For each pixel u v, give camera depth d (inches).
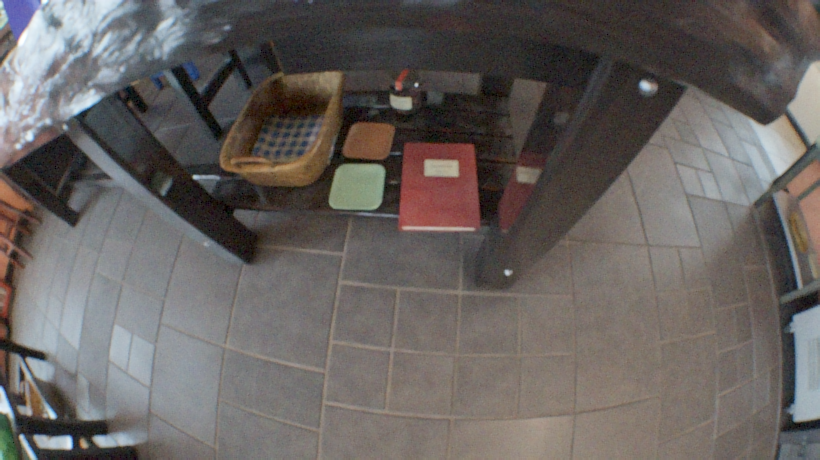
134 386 20.79
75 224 31.25
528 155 12.82
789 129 47.53
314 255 28.93
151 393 20.95
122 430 17.48
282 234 30.01
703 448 16.35
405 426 21.71
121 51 3.53
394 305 26.71
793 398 13.63
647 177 33.03
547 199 12.15
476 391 23.03
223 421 20.79
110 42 3.15
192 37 3.81
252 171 20.55
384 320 26.05
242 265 28.49
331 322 26.05
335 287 27.46
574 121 8.14
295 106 29.28
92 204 33.34
